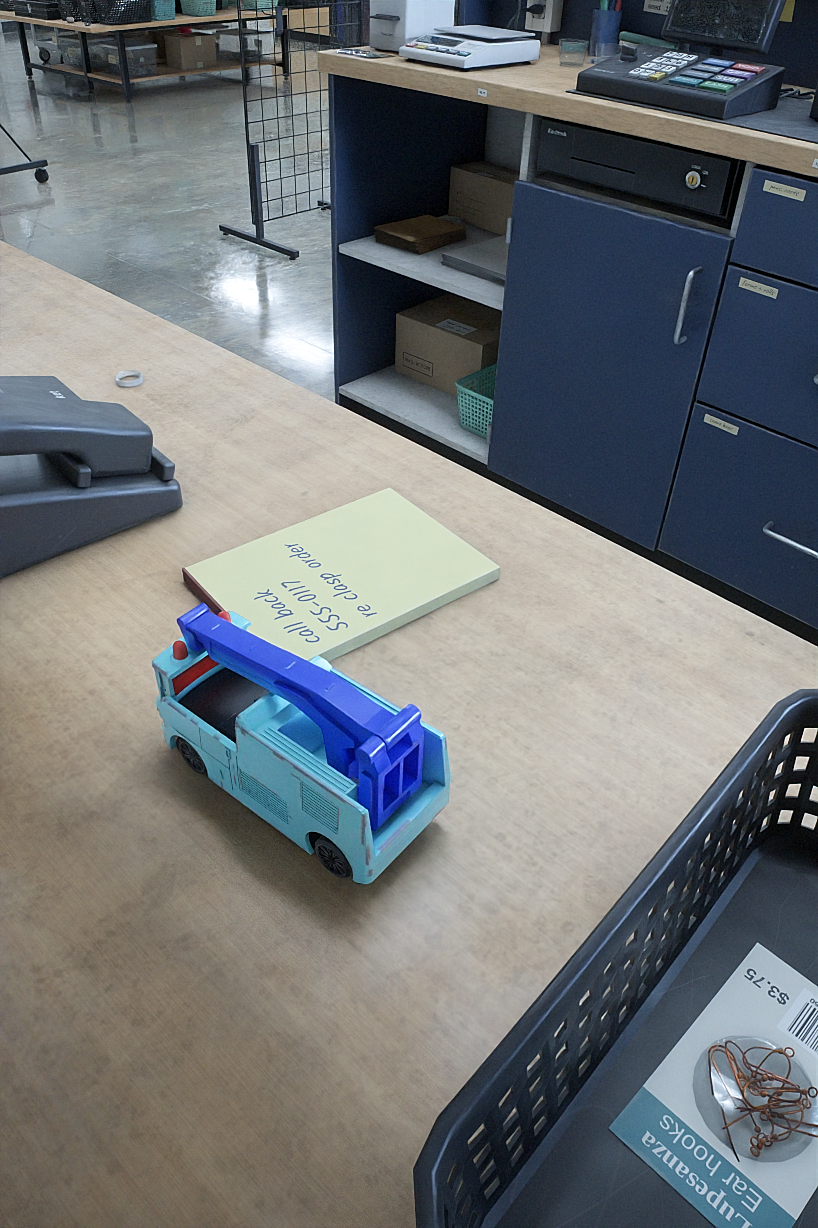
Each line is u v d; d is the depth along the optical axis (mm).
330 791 310
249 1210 253
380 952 318
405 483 561
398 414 2307
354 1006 303
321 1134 270
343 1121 274
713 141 1411
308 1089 281
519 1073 226
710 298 1545
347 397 2466
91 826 356
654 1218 250
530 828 362
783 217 1393
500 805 371
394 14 1850
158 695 373
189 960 314
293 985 308
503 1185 250
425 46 1777
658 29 1923
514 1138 246
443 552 492
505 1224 249
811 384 1489
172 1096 277
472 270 2032
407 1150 268
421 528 510
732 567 1773
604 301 1698
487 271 2004
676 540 1841
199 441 595
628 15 1953
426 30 1893
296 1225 251
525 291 1817
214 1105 276
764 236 1429
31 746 387
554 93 1574
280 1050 290
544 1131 262
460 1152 213
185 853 348
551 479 2007
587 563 502
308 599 458
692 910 306
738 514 1708
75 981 306
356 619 447
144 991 304
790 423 1548
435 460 584
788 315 1462
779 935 322
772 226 1412
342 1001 304
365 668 431
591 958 239
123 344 713
